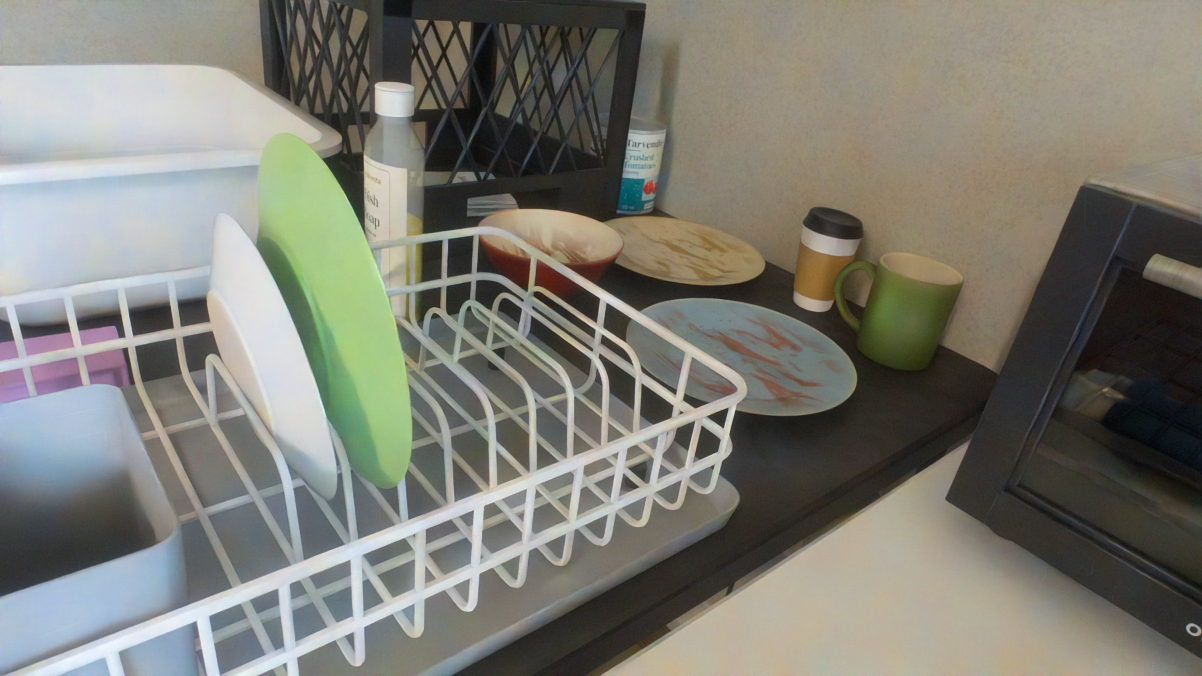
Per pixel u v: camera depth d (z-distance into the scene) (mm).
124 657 269
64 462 337
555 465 369
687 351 501
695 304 779
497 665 390
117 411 337
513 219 816
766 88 957
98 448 344
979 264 799
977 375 762
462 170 1148
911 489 523
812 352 727
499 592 429
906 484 528
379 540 312
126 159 569
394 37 694
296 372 348
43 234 566
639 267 860
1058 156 718
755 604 410
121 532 367
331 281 356
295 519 378
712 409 437
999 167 762
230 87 885
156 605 267
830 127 900
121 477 354
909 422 662
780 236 990
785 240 986
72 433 334
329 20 772
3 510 328
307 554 435
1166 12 629
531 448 470
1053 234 736
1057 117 711
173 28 1311
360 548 307
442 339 676
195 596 398
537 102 1056
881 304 733
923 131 814
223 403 550
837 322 832
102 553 365
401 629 398
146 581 260
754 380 677
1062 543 428
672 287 857
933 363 773
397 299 677
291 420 365
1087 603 444
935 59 787
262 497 442
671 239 975
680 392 516
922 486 528
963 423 699
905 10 800
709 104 1033
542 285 726
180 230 630
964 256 809
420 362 570
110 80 845
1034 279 759
